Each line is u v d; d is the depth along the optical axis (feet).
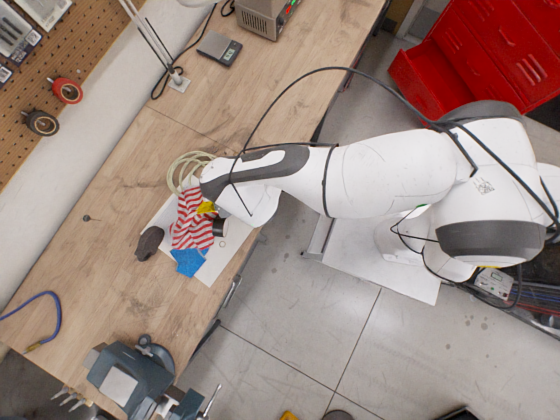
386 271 2.867
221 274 2.488
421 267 2.876
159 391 1.968
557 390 4.951
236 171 1.286
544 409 4.888
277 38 2.984
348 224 2.964
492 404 4.906
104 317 2.411
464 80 4.837
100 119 2.421
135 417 1.772
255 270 5.364
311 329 5.154
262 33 2.909
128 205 2.611
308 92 2.854
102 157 2.660
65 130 2.161
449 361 5.048
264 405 4.896
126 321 2.405
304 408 4.889
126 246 2.534
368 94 6.131
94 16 1.870
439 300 5.263
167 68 2.531
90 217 2.587
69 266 2.496
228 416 4.859
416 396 4.931
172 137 2.750
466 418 4.652
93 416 2.543
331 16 3.044
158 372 2.163
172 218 2.585
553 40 3.400
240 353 5.067
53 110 1.928
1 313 2.429
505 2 3.689
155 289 2.460
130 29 2.255
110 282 2.470
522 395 4.935
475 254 0.851
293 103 2.829
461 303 5.253
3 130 1.695
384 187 0.878
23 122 1.782
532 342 5.115
